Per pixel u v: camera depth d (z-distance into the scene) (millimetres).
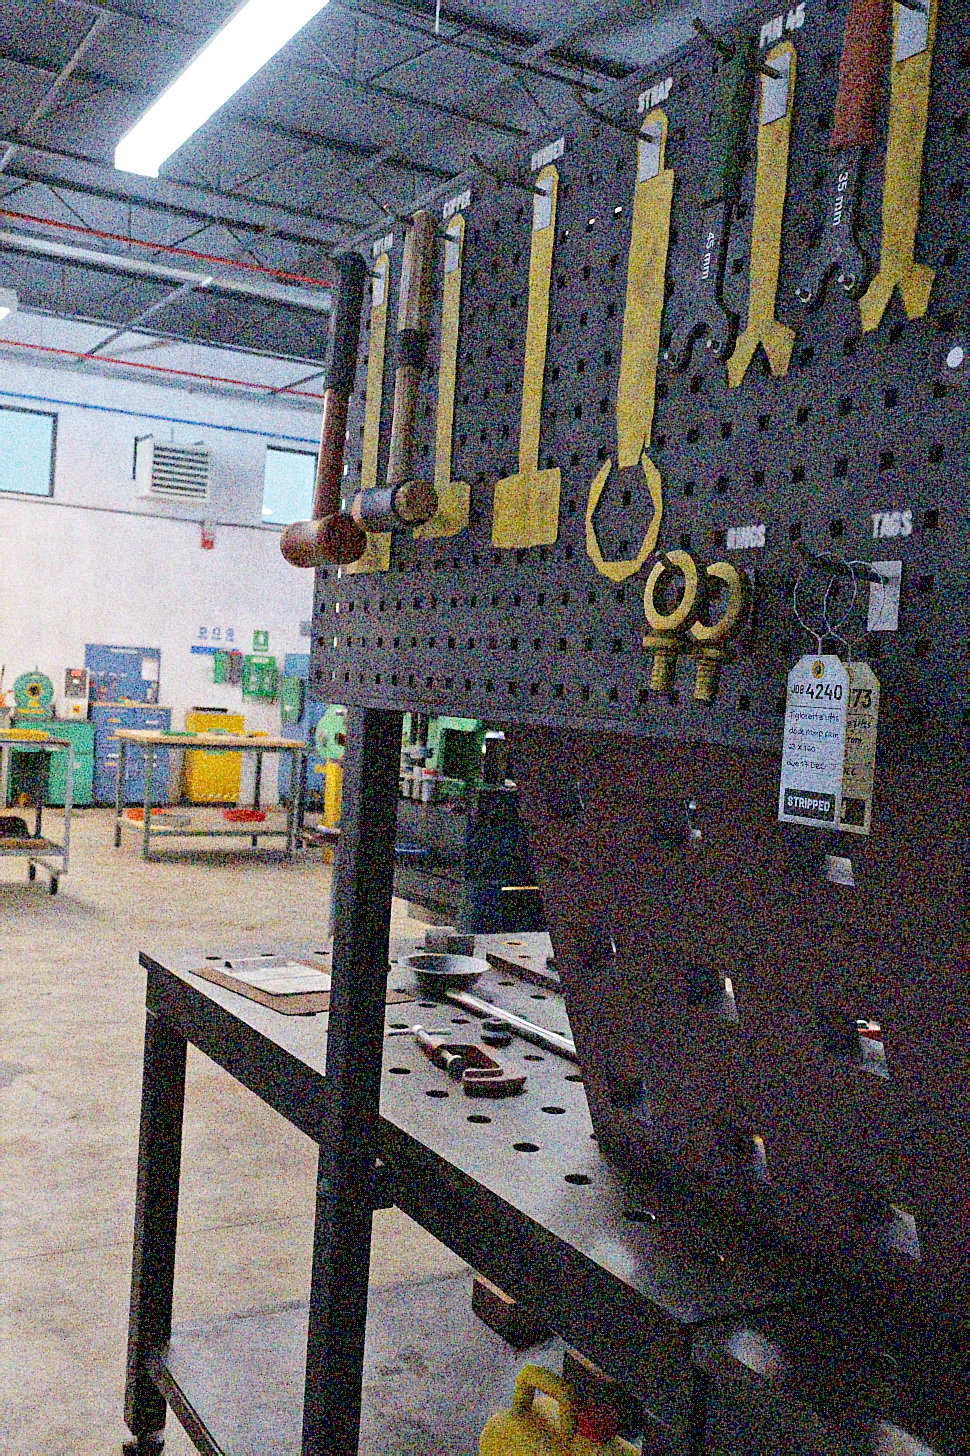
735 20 973
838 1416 959
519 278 1216
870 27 797
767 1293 1151
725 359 890
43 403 12554
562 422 1147
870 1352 1060
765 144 939
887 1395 992
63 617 12758
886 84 848
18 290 11709
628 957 1345
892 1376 1021
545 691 1154
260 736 10244
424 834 4334
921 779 946
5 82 7551
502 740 4205
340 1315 1489
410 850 4127
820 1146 1168
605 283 1101
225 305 11891
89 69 7337
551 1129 1543
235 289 9722
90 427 12779
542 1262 1288
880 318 842
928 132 818
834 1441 945
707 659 947
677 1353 1114
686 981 1277
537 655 1167
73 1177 3598
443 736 4295
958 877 943
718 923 1200
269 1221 3392
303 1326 2423
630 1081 1472
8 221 9896
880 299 843
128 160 6006
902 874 989
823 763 800
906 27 832
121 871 8887
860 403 857
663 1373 1129
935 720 796
